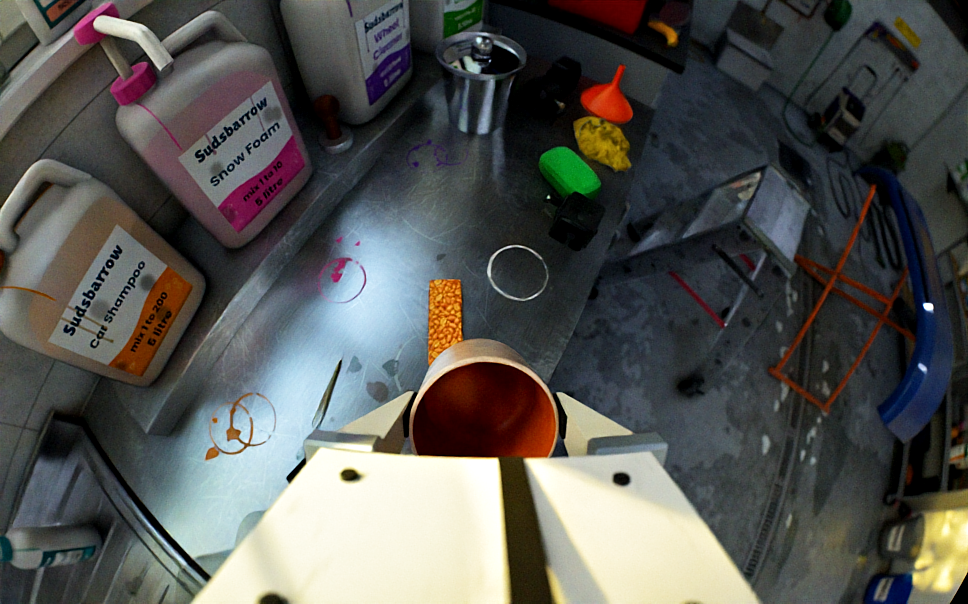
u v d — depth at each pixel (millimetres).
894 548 708
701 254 910
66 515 326
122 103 238
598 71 969
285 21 393
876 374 1297
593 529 77
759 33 2141
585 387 1327
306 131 554
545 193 566
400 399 194
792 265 680
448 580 64
